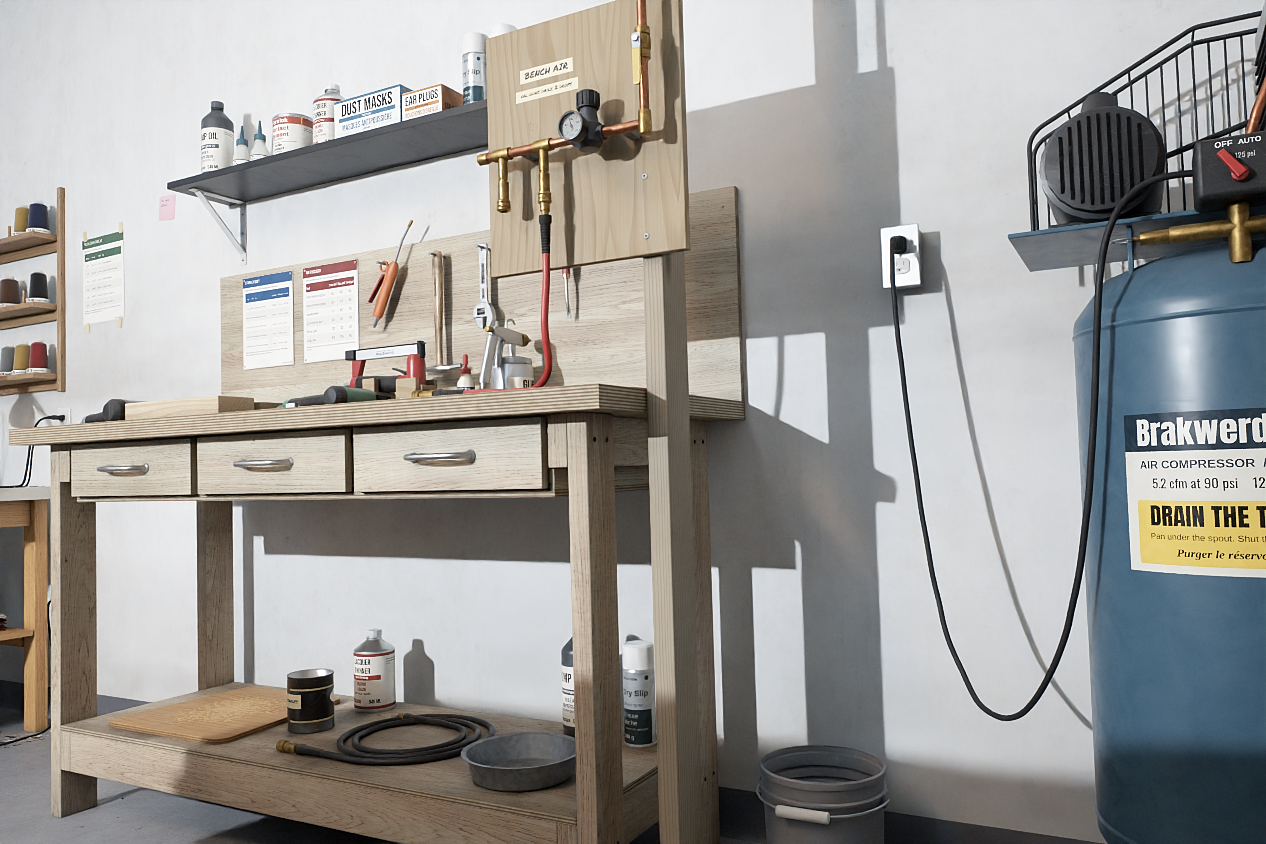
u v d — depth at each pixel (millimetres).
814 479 1896
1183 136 1602
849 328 1869
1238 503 1131
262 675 2644
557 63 1655
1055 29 1702
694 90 2045
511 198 1696
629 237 1578
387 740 1990
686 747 1563
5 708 3240
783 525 1925
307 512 2575
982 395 1747
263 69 2701
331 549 2528
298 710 2060
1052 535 1684
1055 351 1689
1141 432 1214
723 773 1975
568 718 1948
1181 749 1172
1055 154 1312
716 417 1840
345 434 1780
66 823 2149
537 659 2204
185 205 2852
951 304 1777
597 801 1503
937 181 1795
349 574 2495
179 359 2848
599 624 1533
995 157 1746
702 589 1888
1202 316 1158
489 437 1615
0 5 3367
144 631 2897
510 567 2247
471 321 2297
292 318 2588
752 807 1939
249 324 2670
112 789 2377
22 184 3273
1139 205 1287
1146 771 1214
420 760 1822
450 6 2376
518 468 1585
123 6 3023
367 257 2466
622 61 1593
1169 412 1183
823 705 1876
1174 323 1181
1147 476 1207
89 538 2269
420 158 2386
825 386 1890
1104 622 1287
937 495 1781
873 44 1860
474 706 2288
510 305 2242
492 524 2276
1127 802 1245
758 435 1955
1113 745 1272
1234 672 1131
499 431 1605
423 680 2366
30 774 2519
